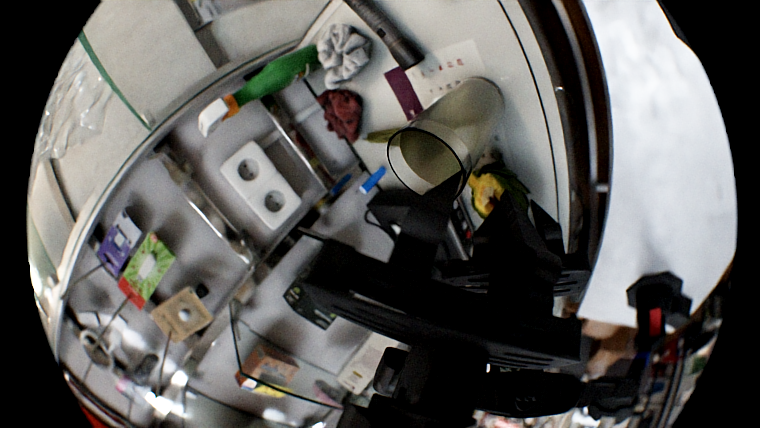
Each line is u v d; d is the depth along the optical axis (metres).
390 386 0.127
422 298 0.091
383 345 0.409
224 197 0.343
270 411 0.391
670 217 0.152
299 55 0.266
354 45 0.218
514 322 0.082
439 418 0.057
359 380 0.370
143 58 0.140
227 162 0.308
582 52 0.489
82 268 0.118
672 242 0.159
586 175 0.899
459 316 0.105
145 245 0.213
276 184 0.370
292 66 0.264
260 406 0.376
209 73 0.243
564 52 0.557
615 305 0.375
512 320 0.081
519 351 0.067
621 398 0.091
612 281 0.351
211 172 0.322
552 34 0.532
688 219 0.108
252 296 0.386
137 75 0.145
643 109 0.125
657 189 0.163
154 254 0.224
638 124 0.146
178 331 0.238
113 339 0.132
